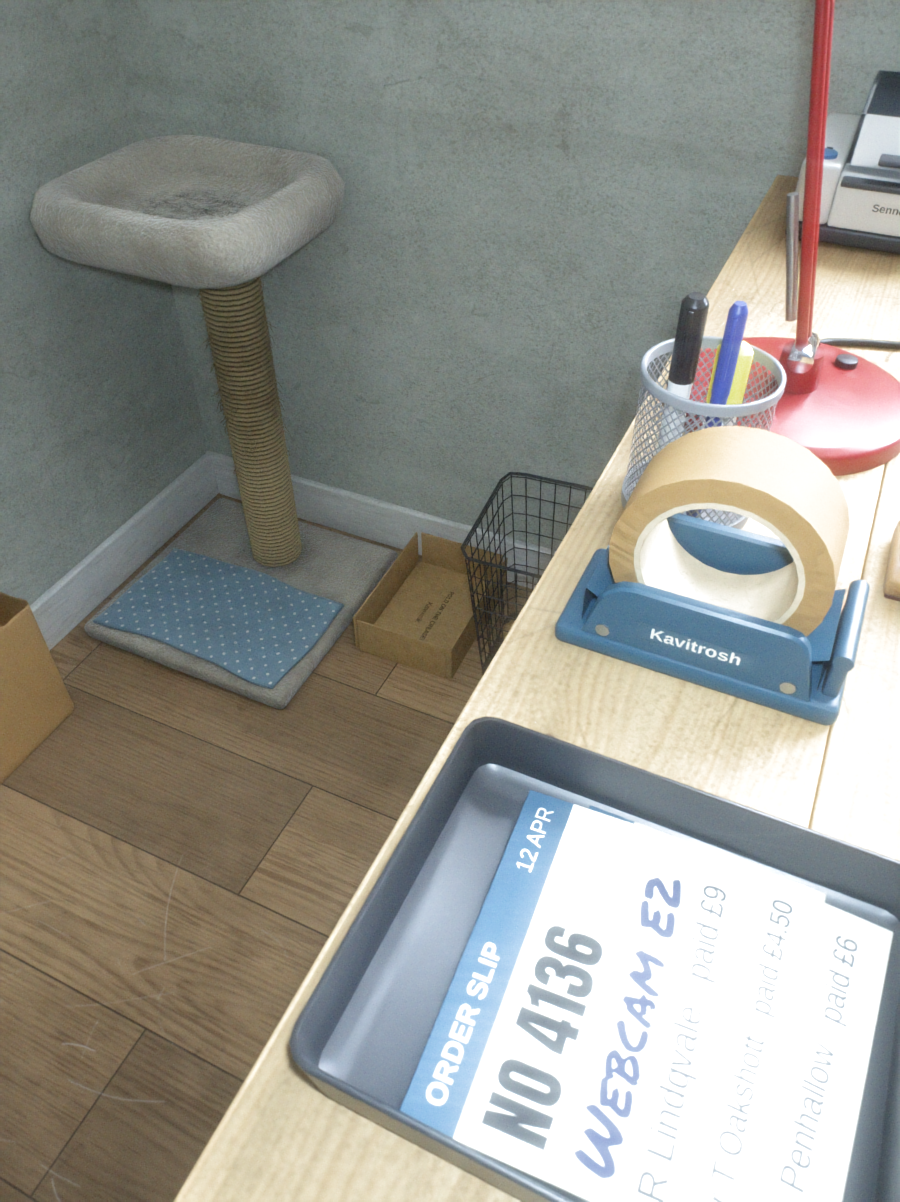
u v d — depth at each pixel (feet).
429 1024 1.157
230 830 4.197
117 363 4.929
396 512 5.439
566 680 1.589
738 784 1.429
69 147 4.242
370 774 4.417
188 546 5.520
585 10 3.385
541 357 4.400
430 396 4.841
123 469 5.217
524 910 1.248
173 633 4.960
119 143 4.505
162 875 4.034
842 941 1.223
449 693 4.786
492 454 4.908
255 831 4.192
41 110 4.050
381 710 4.706
